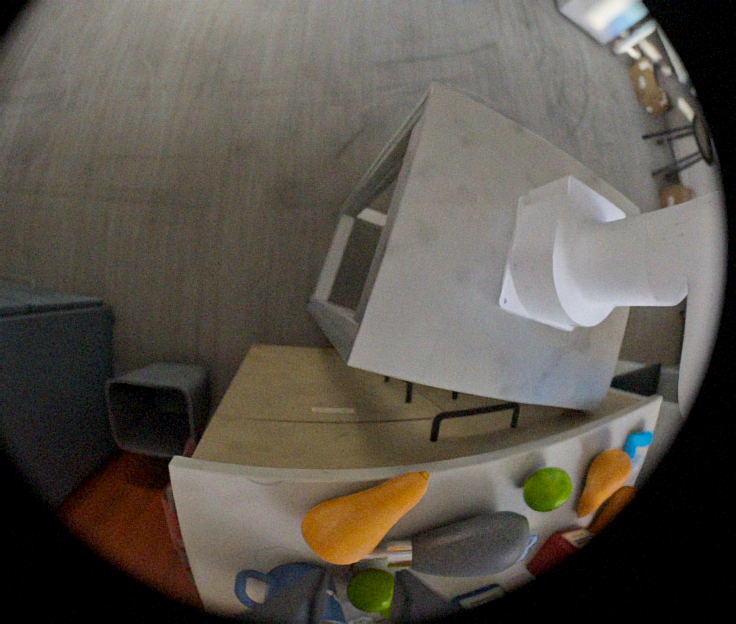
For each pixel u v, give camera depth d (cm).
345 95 117.0
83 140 103.4
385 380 64.9
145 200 104.9
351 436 38.5
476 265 34.8
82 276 99.2
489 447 33.1
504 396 33.9
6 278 93.3
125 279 101.5
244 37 114.9
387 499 23.1
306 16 119.0
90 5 108.1
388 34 122.4
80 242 100.2
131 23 109.9
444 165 35.5
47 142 101.0
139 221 104.0
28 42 101.9
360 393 57.2
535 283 30.8
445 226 34.8
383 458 32.5
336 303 109.5
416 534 26.1
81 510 46.9
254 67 114.1
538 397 34.4
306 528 21.1
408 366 32.9
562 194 28.9
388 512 22.2
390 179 61.5
